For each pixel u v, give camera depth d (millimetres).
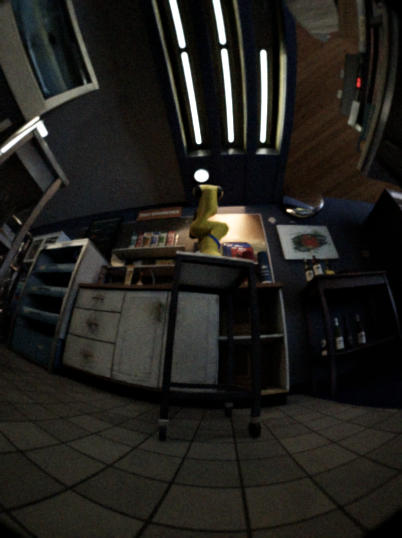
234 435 510
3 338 1331
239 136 1922
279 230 2100
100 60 928
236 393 566
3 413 216
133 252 2112
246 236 2163
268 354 1433
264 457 305
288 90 1095
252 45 774
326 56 734
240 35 725
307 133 1641
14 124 281
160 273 1974
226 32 791
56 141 1680
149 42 842
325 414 532
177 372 1095
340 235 1966
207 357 1128
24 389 490
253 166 1939
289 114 1315
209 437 501
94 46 763
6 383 430
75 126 1562
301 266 1844
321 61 816
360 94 374
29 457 123
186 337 1218
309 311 1503
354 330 1350
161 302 1389
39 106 344
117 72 1091
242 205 2460
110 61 964
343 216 2124
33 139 405
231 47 921
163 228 2429
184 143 1816
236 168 1995
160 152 1985
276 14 458
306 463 214
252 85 1136
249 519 78
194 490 180
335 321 1235
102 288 1536
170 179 2333
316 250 1875
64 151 1836
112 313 1391
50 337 1272
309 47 723
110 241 2371
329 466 162
